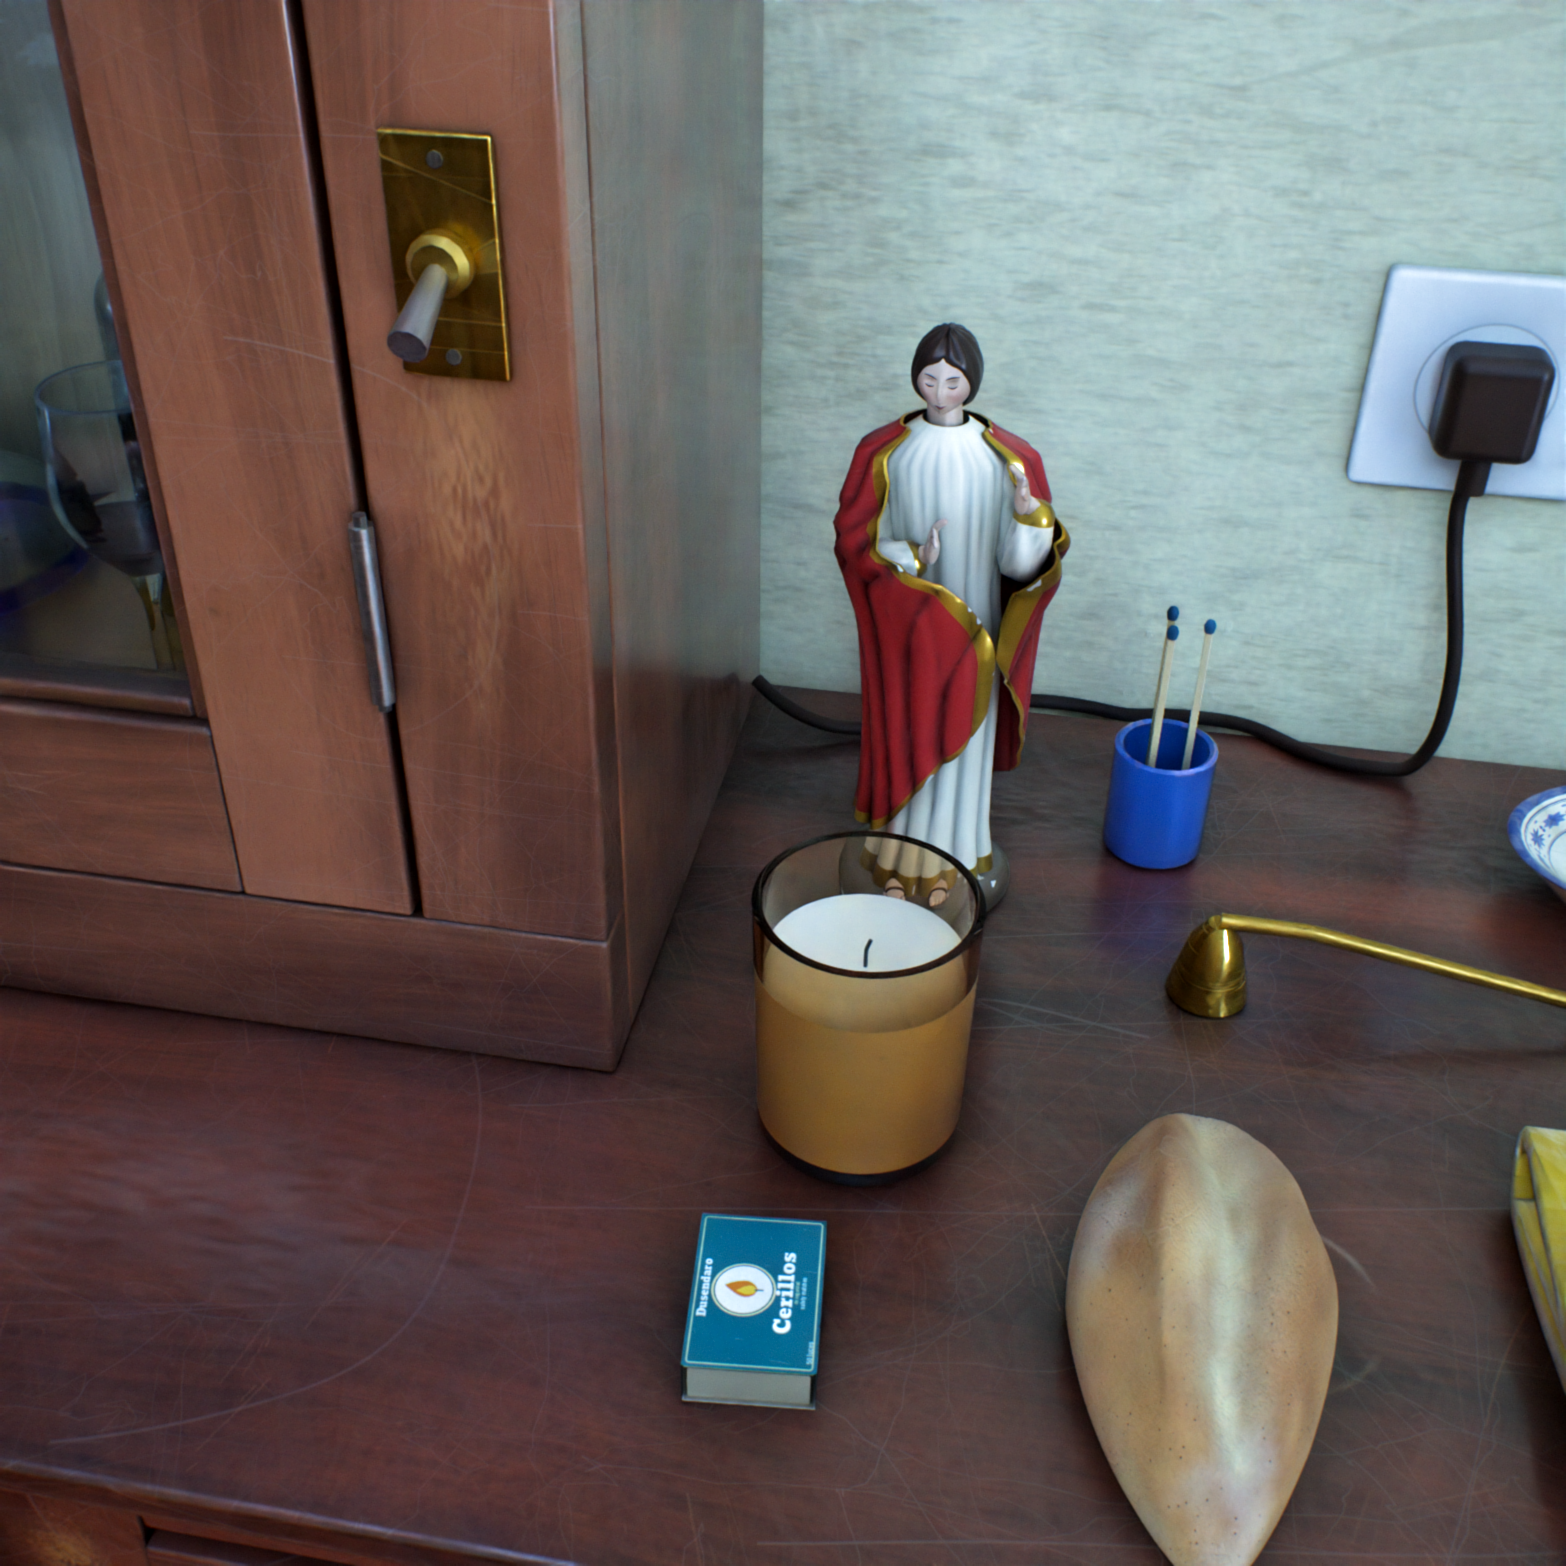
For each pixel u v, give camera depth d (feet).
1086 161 2.098
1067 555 2.392
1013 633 1.879
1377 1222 1.739
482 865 1.757
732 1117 1.844
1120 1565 1.441
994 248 2.176
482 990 1.855
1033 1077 1.898
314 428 1.504
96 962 1.938
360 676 1.644
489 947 1.818
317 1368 1.586
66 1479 1.497
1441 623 2.349
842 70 2.090
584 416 1.481
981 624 1.867
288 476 1.536
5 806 1.823
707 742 2.195
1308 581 2.349
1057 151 2.098
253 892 1.826
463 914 1.799
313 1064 1.900
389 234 1.390
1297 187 2.072
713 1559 1.441
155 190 1.408
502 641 1.601
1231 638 2.417
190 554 1.601
